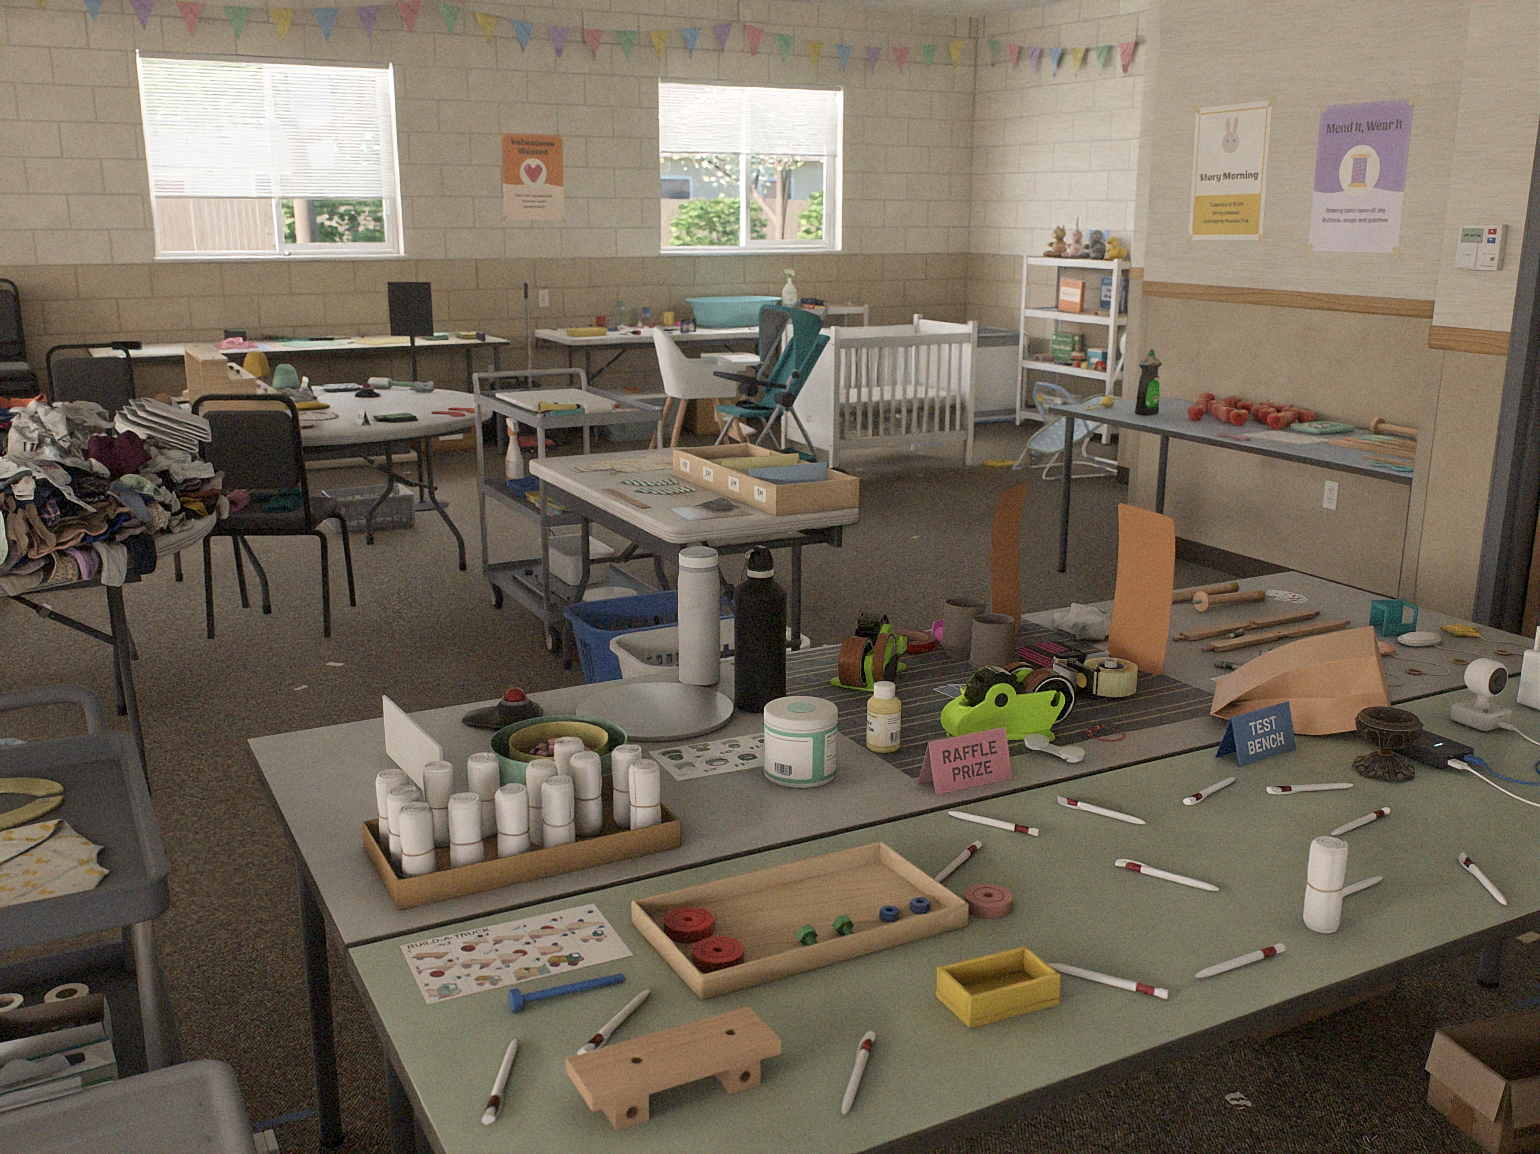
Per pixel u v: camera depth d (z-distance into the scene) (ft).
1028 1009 5.037
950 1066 4.723
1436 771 7.219
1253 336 19.860
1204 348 20.699
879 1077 4.661
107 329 28.165
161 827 12.163
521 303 32.042
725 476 13.895
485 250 31.385
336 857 6.205
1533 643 9.355
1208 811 6.727
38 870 5.567
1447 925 5.669
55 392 22.005
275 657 16.720
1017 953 5.234
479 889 5.891
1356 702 7.561
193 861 11.540
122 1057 6.243
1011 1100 4.564
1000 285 36.445
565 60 31.281
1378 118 17.676
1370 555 18.549
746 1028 4.678
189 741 14.104
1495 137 12.866
